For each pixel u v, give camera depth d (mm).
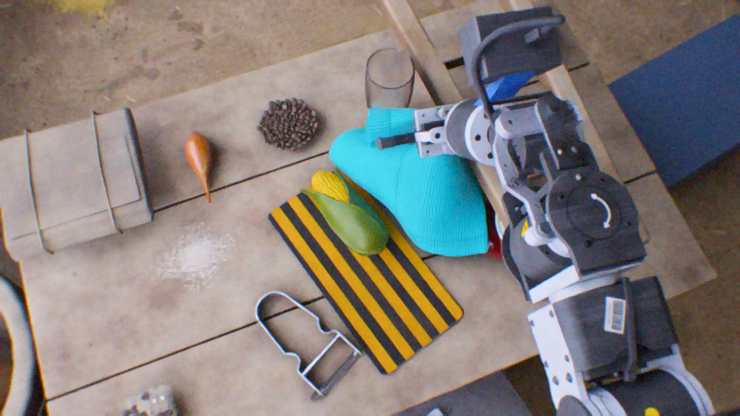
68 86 1548
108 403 718
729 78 1282
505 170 402
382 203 818
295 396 727
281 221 801
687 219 1468
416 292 772
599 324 366
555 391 399
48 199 731
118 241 789
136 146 770
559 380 390
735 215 1475
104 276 772
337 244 792
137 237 791
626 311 371
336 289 771
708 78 1280
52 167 746
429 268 788
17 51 1581
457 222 740
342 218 746
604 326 367
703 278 794
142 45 1598
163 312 758
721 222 1467
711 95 1265
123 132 767
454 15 931
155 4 1646
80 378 727
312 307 766
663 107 1251
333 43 1617
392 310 763
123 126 770
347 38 1624
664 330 372
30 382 763
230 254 787
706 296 1401
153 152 835
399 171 701
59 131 764
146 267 777
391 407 726
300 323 758
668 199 832
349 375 737
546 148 398
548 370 404
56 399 718
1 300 796
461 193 717
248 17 1639
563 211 378
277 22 1636
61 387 722
